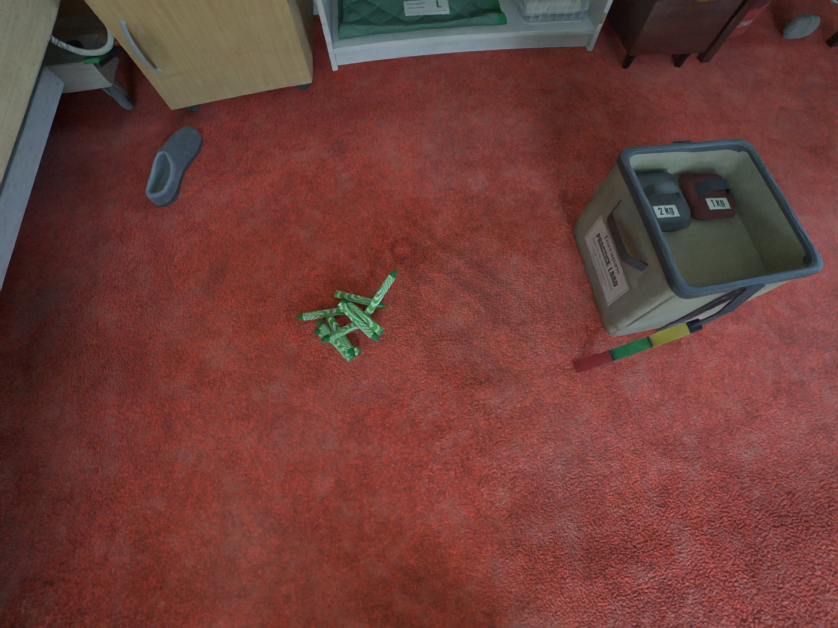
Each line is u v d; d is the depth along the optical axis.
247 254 0.931
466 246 0.926
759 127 1.057
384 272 0.907
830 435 0.759
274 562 0.704
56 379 0.832
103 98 1.150
